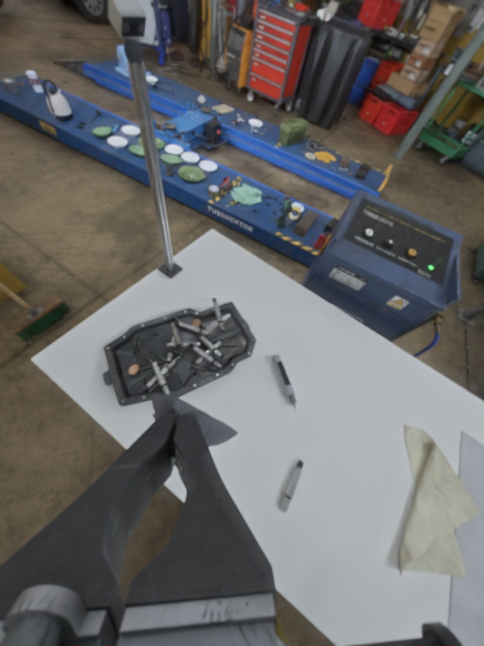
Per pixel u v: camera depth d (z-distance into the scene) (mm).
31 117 2220
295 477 502
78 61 3059
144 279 716
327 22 2870
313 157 2679
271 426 561
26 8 4251
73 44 3733
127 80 2952
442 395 684
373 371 686
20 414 1129
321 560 451
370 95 4003
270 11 2901
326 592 430
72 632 53
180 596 59
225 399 575
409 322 787
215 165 2215
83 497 85
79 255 1663
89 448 1106
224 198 2019
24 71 2970
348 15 4376
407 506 523
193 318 667
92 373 554
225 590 60
